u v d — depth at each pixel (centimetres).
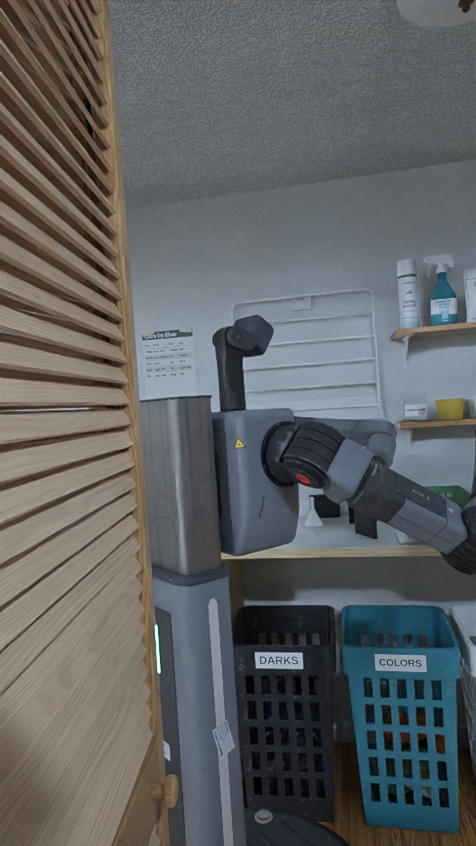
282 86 157.8
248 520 117.2
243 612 223.9
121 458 73.8
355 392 228.0
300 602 235.3
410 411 212.8
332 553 179.4
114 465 69.6
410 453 224.7
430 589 225.9
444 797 199.3
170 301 240.0
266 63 146.9
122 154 191.7
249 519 117.3
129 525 74.6
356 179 224.7
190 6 125.0
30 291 49.2
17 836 41.0
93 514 62.7
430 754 182.6
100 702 58.9
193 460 113.9
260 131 182.2
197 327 238.4
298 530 206.3
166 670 117.8
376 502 112.0
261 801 194.0
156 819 78.4
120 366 77.2
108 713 61.6
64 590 50.9
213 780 113.6
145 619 78.1
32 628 46.2
